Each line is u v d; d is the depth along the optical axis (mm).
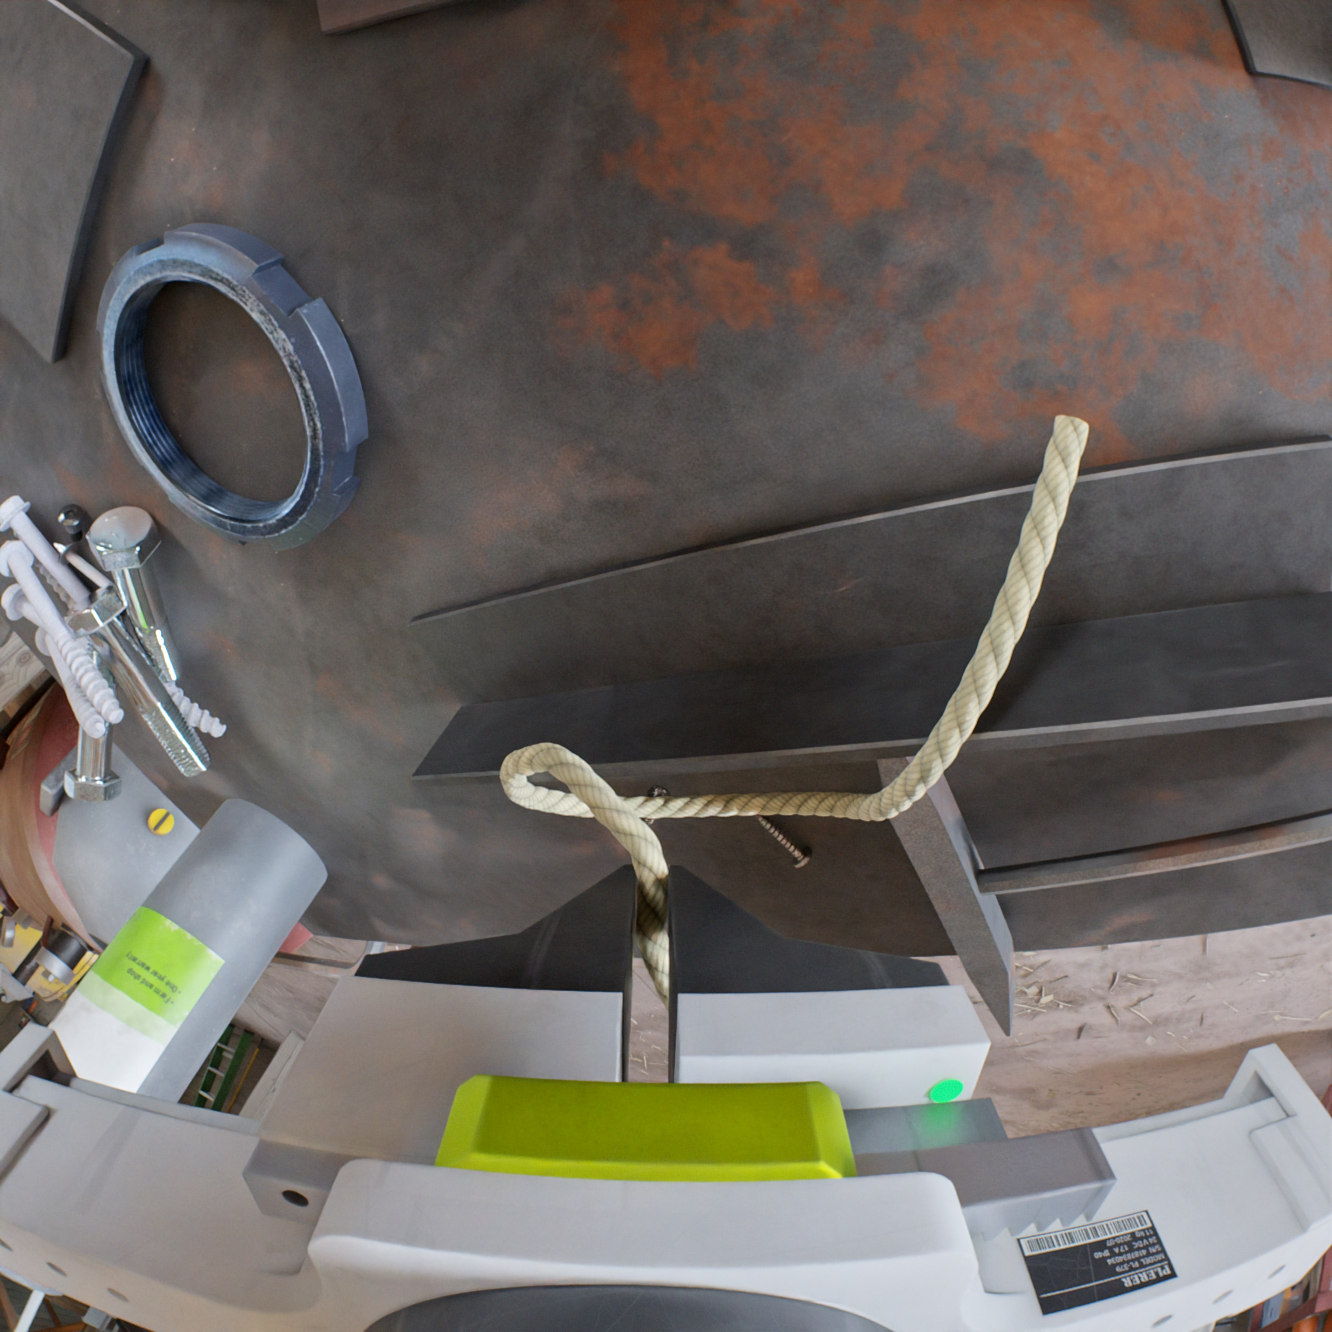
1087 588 134
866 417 136
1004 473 131
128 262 157
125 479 239
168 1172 71
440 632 222
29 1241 60
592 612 194
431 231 141
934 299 115
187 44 119
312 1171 65
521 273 141
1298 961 1198
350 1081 75
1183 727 110
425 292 152
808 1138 54
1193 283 91
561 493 177
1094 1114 1969
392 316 159
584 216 128
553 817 276
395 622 234
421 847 337
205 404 199
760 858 245
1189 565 120
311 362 162
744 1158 52
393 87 119
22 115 135
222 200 149
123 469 235
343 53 115
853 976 93
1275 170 68
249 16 112
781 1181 52
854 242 114
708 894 131
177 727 294
